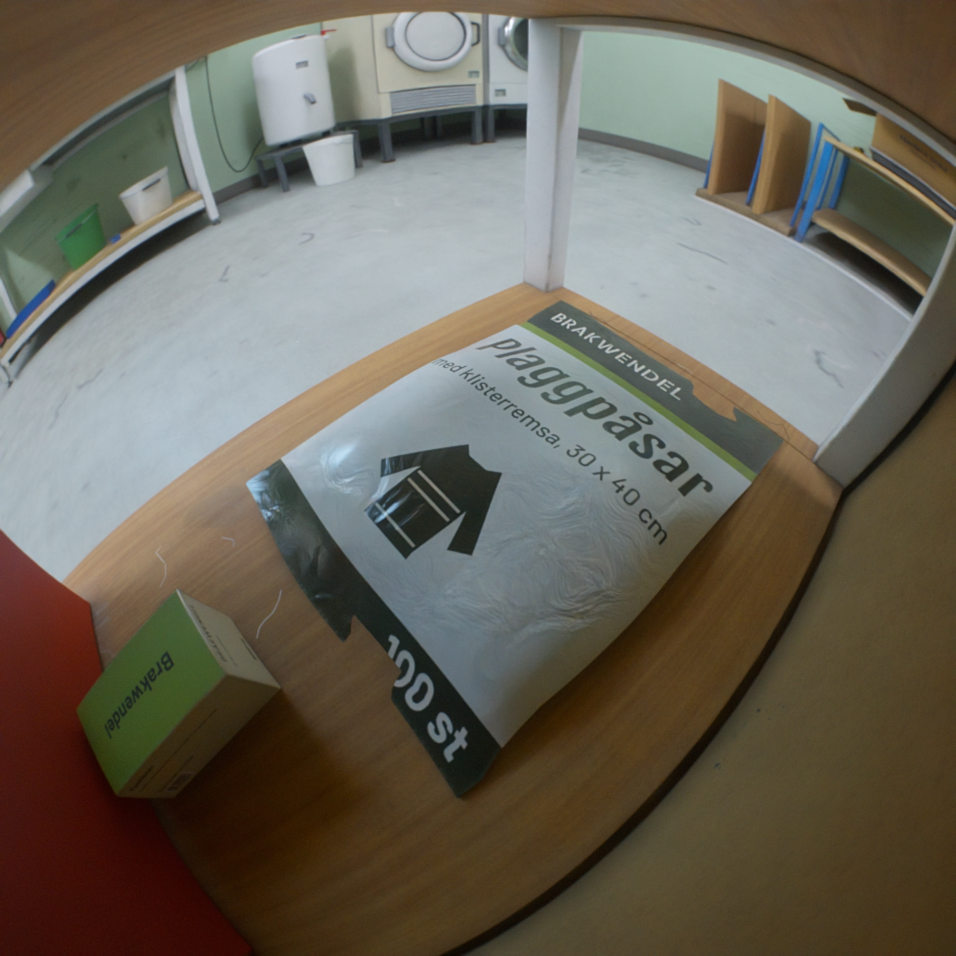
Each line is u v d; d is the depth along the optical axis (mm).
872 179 883
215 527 283
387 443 275
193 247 1041
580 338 401
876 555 180
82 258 841
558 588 225
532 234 416
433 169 1312
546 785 191
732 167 1099
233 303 723
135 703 149
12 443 538
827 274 881
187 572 260
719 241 905
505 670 203
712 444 327
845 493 311
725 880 83
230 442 333
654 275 742
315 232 933
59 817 53
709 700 214
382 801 184
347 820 175
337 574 253
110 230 1057
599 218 936
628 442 291
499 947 123
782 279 801
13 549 145
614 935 90
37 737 83
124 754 129
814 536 276
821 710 130
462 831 176
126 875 68
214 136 1131
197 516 288
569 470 260
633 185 1197
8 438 553
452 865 163
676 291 707
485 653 206
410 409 295
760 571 262
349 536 248
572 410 304
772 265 848
